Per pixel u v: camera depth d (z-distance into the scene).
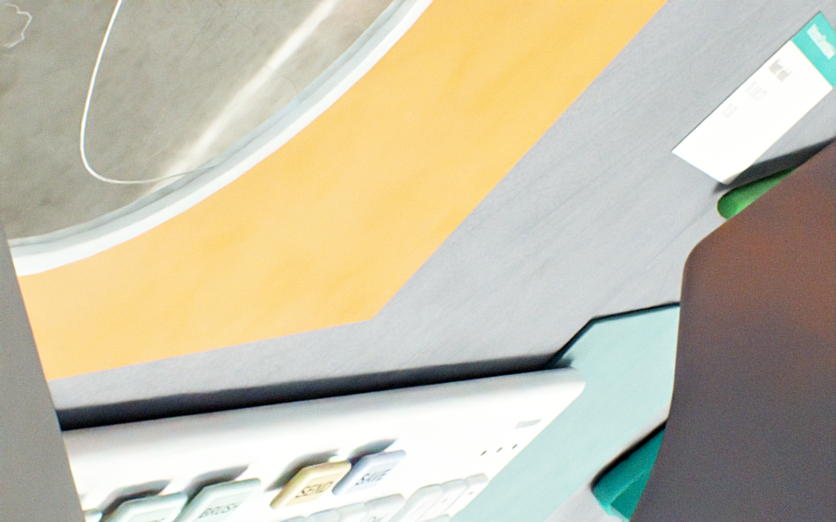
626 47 0.489
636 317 0.726
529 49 0.425
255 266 0.417
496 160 0.468
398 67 0.385
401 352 0.565
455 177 0.458
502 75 0.427
